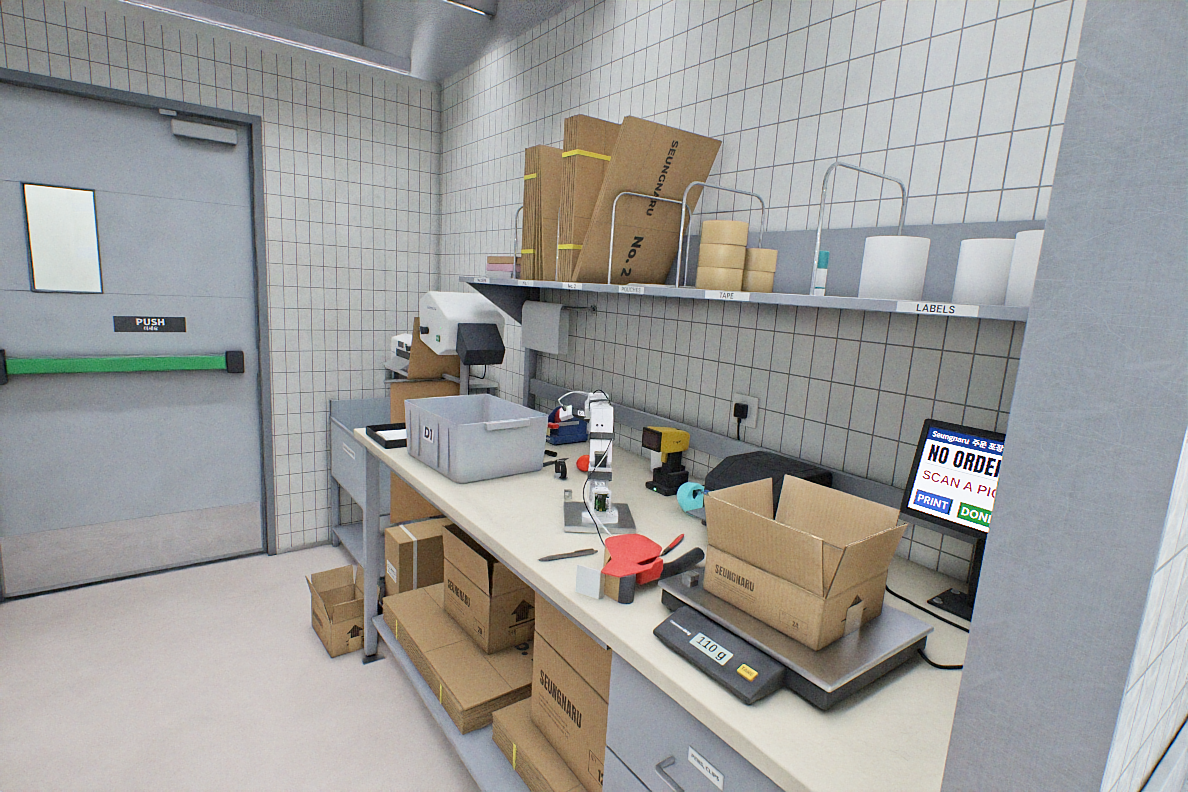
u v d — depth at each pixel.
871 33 1.353
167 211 2.674
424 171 3.238
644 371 2.034
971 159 1.206
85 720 1.944
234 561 3.045
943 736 0.801
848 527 1.037
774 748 0.761
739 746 0.788
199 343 2.831
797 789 0.718
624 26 2.015
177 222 2.702
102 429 2.677
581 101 2.229
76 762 1.781
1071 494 0.484
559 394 2.366
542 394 2.468
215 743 1.883
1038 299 0.494
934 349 1.283
